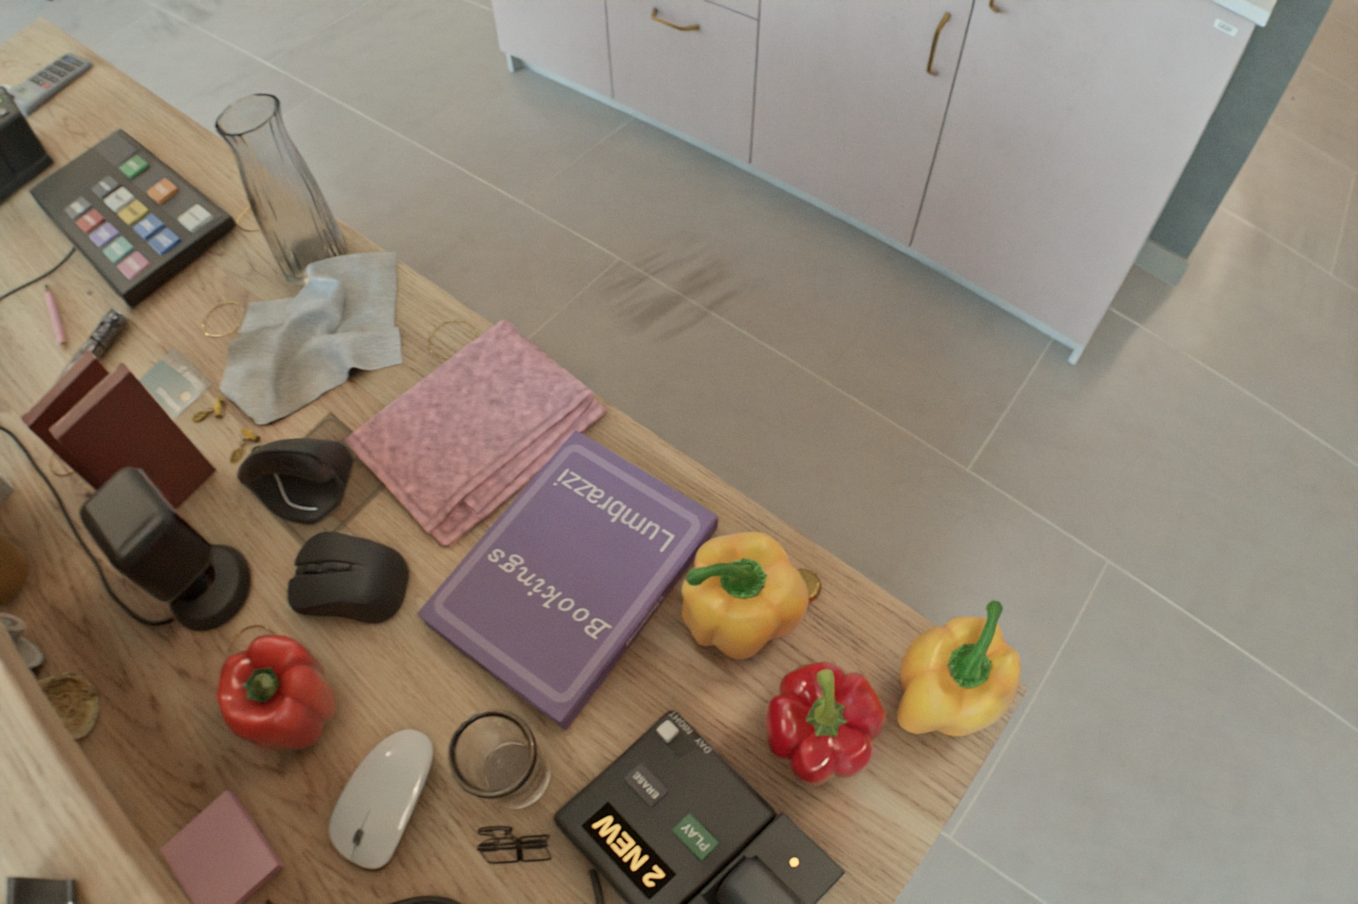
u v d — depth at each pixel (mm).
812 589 675
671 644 657
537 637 636
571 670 623
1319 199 2112
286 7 2598
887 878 563
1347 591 1470
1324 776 1279
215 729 610
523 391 763
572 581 661
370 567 648
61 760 321
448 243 1939
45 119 1066
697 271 1886
